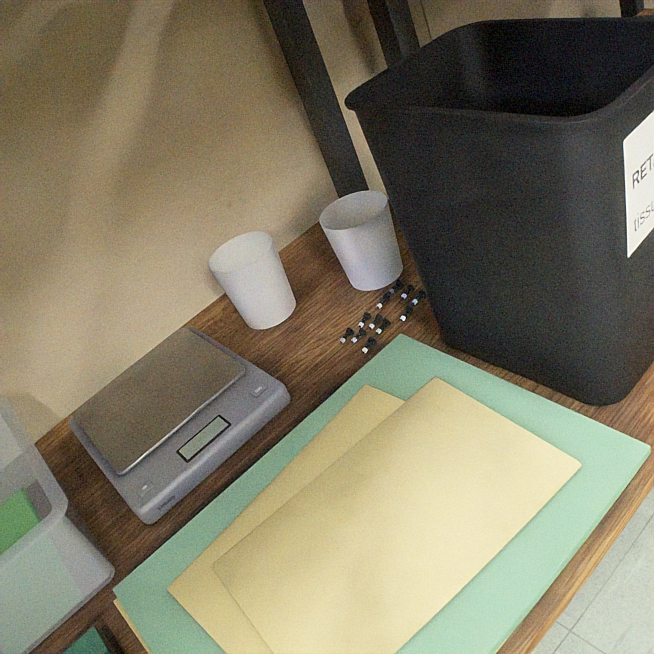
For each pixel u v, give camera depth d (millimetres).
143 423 723
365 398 639
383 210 776
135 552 624
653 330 554
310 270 928
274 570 514
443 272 607
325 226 827
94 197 829
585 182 411
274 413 701
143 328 937
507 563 457
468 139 459
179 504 656
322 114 933
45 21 717
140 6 787
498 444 536
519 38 579
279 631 469
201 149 910
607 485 476
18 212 770
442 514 502
